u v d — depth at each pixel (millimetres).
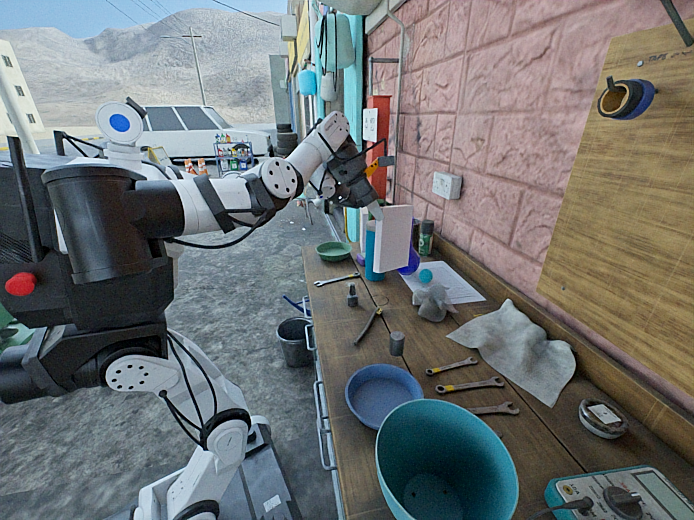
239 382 1792
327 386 665
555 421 582
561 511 429
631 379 584
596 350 656
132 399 1694
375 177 1639
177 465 1369
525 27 795
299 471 1338
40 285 506
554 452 529
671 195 486
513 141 872
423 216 1490
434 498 464
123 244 397
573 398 629
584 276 645
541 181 785
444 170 1265
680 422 513
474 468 463
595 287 624
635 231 542
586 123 610
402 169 1707
